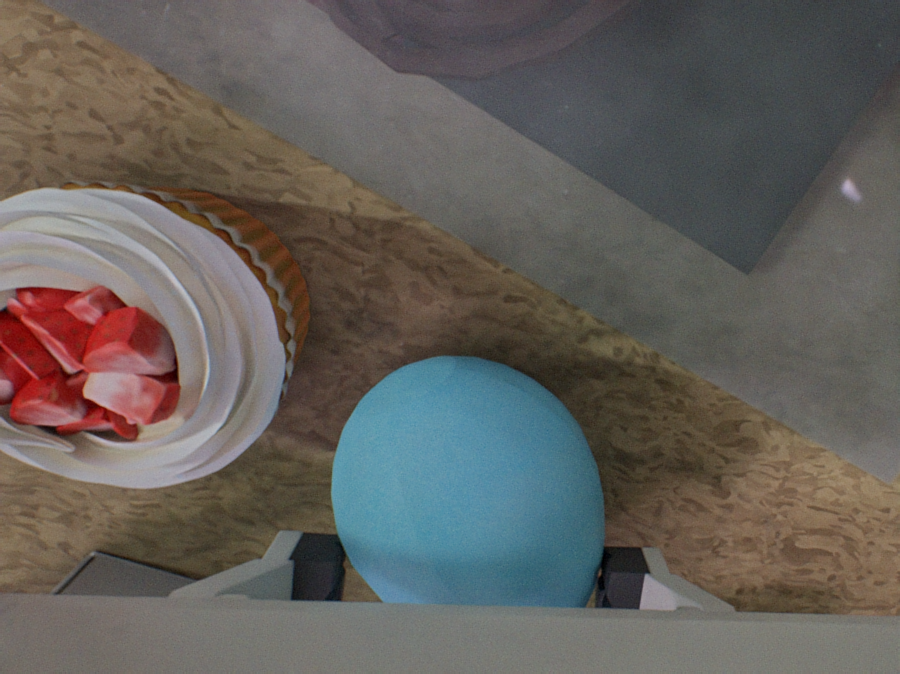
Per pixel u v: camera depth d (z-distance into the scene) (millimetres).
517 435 172
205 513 222
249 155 188
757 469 232
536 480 171
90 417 162
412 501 163
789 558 244
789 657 149
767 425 226
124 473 171
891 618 171
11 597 131
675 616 157
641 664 139
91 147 185
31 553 223
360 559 171
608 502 232
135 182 189
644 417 222
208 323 160
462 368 179
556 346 212
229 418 170
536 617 148
